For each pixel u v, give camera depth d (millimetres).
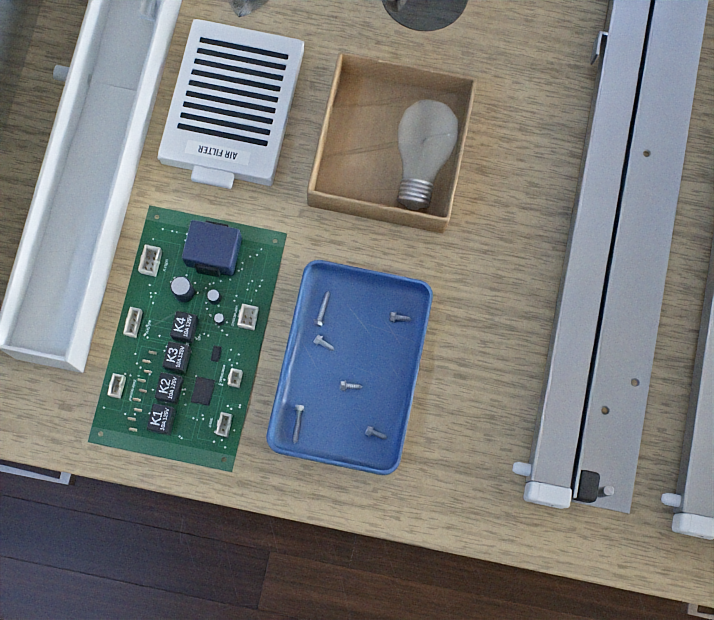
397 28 928
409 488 848
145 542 1614
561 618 1607
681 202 902
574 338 842
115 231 868
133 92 894
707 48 931
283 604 1601
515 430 860
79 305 819
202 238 857
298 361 864
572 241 855
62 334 835
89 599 1596
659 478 855
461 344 873
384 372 864
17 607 1591
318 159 874
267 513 842
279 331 871
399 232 891
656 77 922
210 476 846
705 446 827
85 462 846
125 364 861
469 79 883
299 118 909
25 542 1610
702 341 851
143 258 869
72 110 864
